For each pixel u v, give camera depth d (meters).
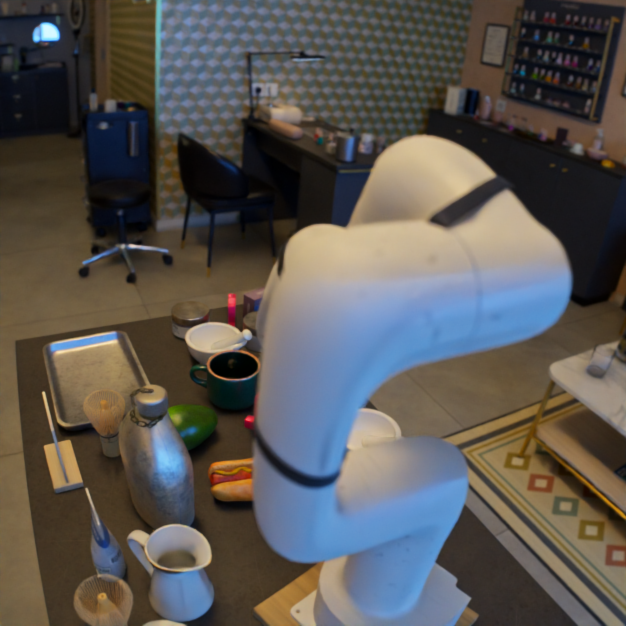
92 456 0.744
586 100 3.006
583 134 3.101
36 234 3.348
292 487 0.308
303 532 0.330
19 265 2.942
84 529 0.630
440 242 0.267
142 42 3.240
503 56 3.508
